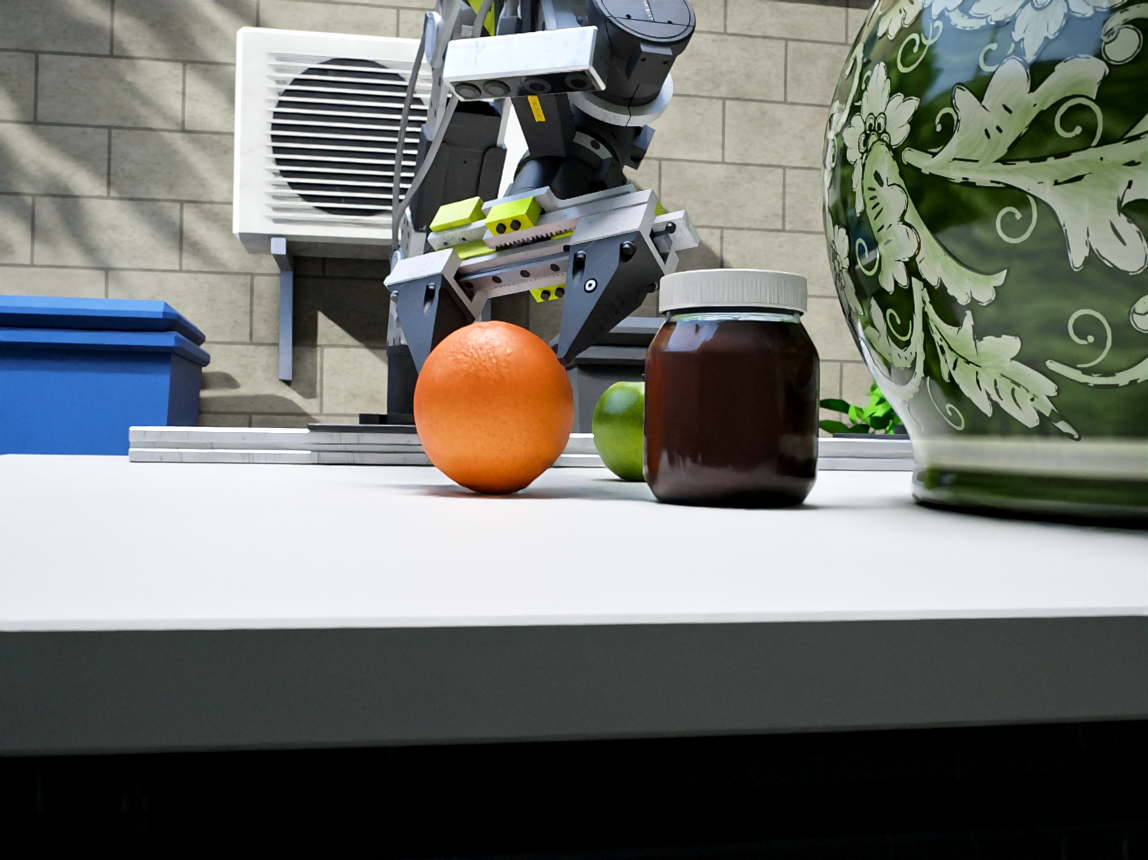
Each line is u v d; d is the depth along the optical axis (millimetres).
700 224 3490
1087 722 243
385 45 2983
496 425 567
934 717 226
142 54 3198
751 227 3519
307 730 204
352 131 2965
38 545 314
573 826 232
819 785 232
